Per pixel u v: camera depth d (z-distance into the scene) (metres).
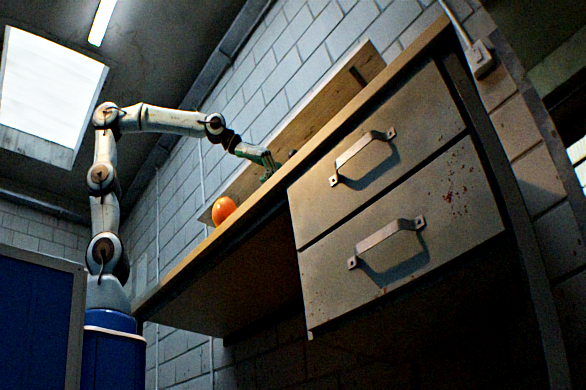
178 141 2.645
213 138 1.113
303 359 1.231
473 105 0.326
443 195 0.375
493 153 0.299
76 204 3.819
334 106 1.074
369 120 0.519
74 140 3.403
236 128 1.894
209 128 1.096
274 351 1.392
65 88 2.865
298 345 1.268
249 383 1.510
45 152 3.309
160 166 2.927
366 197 0.520
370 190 0.512
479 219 0.317
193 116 1.120
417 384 0.776
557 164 0.401
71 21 2.085
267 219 0.808
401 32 0.882
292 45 1.475
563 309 0.387
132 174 3.422
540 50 1.191
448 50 0.360
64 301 0.652
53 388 0.596
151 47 2.245
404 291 0.446
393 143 0.468
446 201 0.370
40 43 2.488
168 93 2.578
